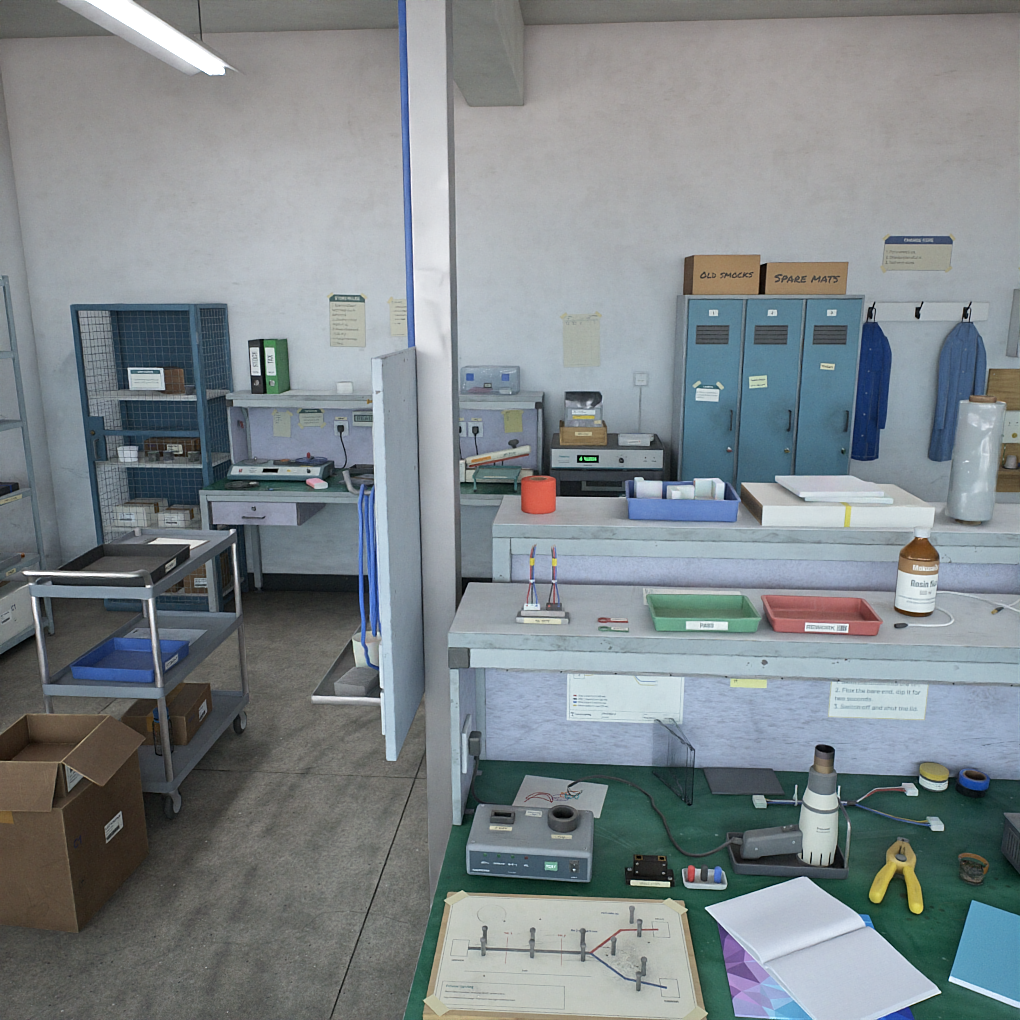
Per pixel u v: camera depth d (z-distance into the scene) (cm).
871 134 474.0
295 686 421.4
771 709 190.2
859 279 491.4
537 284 505.5
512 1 398.9
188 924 260.6
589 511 205.5
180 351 528.2
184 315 523.0
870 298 493.3
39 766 251.0
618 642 161.9
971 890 154.0
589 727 194.5
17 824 251.5
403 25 193.5
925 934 143.4
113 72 496.6
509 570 196.5
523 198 495.2
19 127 507.6
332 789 332.5
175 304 479.5
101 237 518.5
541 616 168.6
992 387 497.7
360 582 166.2
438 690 196.4
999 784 187.7
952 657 157.7
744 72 471.8
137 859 286.8
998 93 464.7
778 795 183.7
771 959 136.5
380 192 500.5
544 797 183.1
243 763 351.3
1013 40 458.5
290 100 492.8
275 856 292.5
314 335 522.1
